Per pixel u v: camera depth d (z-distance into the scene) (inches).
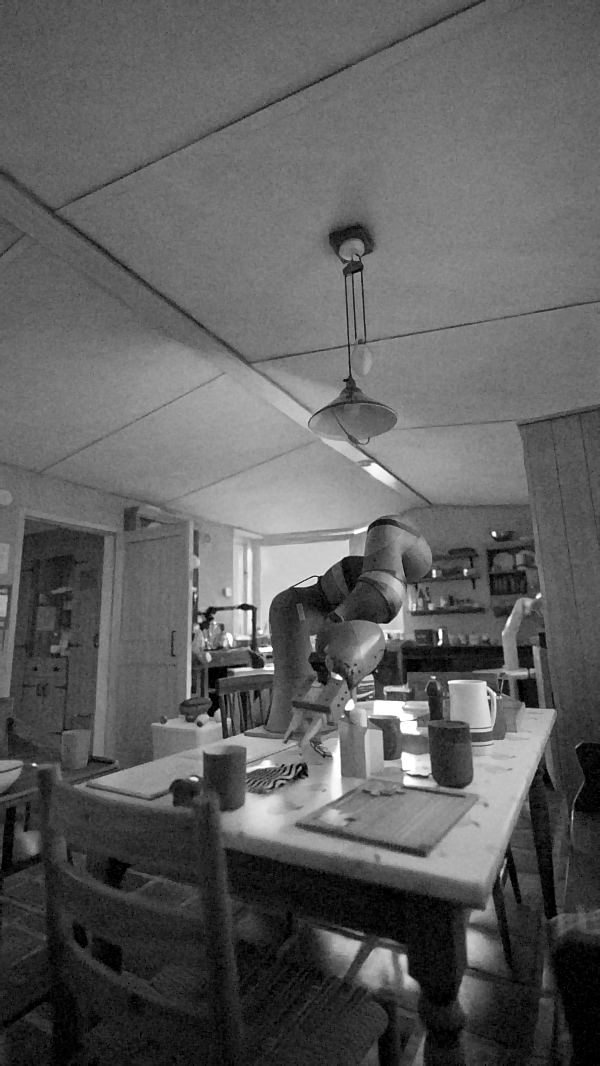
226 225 70.03
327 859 27.50
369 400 60.42
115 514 171.13
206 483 175.16
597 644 82.59
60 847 30.27
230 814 33.78
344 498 214.84
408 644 227.61
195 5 43.74
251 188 63.06
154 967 64.14
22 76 51.88
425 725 62.49
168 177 62.80
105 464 149.25
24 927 74.04
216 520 214.98
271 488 189.79
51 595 228.65
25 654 215.67
